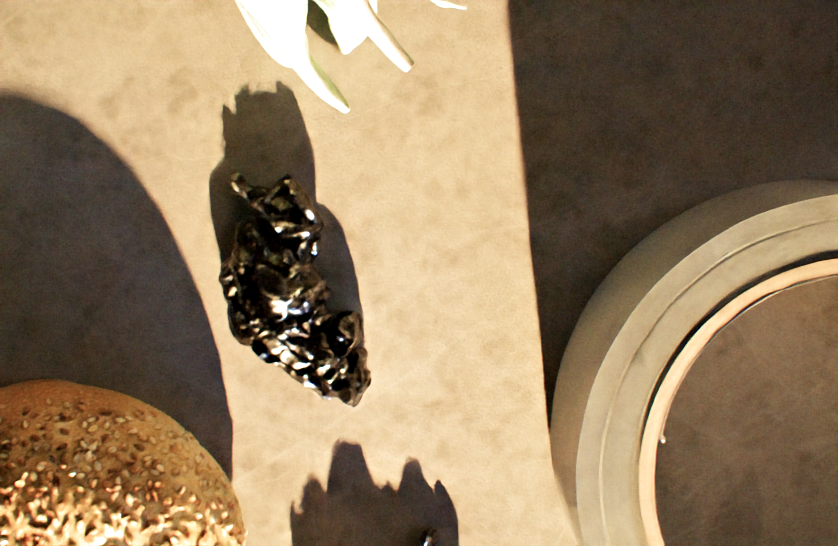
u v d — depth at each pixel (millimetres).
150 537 349
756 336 381
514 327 379
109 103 371
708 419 383
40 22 369
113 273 376
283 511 383
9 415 356
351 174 374
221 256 376
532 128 374
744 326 381
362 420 381
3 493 347
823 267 334
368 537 384
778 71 374
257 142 373
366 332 379
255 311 366
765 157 376
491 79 373
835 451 385
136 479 351
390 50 357
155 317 377
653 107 374
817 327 381
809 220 333
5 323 376
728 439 384
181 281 376
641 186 376
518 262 378
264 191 368
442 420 381
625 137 375
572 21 372
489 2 371
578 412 344
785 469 385
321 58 371
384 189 375
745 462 384
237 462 381
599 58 373
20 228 374
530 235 377
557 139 375
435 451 382
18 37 369
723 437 384
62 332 377
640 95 374
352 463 382
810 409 383
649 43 373
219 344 378
